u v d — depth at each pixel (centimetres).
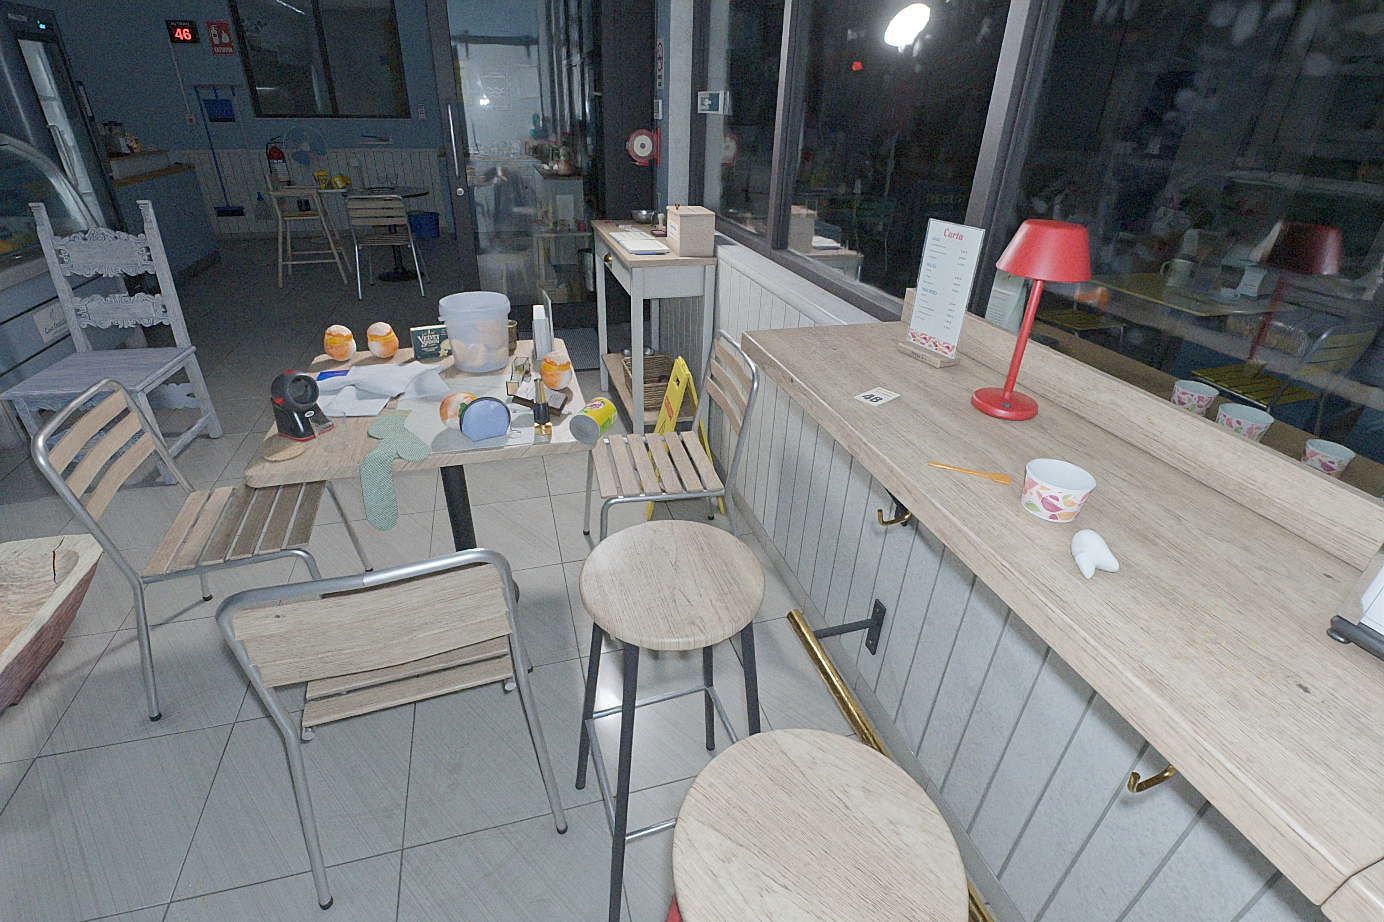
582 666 181.6
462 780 149.2
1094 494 73.2
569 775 151.5
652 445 210.9
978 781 127.8
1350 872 35.7
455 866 131.8
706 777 72.5
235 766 149.2
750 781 72.4
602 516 183.8
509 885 129.0
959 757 133.2
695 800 70.0
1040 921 114.1
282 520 165.7
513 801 145.1
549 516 246.9
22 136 329.8
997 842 123.9
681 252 243.1
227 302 487.2
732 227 260.2
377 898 125.5
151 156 502.0
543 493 261.2
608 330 451.7
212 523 164.7
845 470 167.5
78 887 123.2
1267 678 48.9
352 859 131.9
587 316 455.0
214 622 190.4
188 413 315.1
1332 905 36.4
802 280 197.5
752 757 75.0
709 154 280.2
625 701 99.1
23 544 189.7
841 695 136.8
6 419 272.7
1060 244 78.3
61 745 150.9
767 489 222.5
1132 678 48.9
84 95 420.9
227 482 259.9
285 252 650.4
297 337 419.7
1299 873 38.1
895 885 62.7
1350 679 48.9
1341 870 35.9
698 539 113.0
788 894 61.8
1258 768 41.8
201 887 125.0
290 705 165.5
